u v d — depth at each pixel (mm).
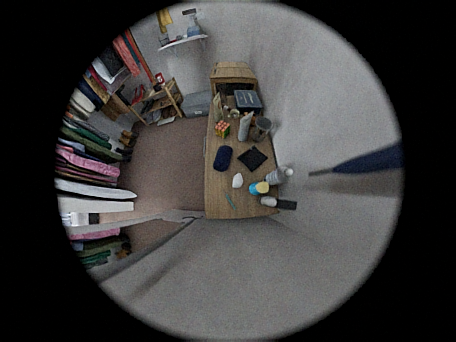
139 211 761
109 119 557
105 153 423
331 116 118
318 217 171
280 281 76
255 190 363
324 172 132
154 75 525
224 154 393
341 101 76
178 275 93
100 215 636
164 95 855
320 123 158
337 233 97
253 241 251
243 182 417
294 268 96
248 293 65
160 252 149
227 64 520
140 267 72
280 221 382
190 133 996
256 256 169
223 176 422
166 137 990
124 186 825
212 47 402
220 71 465
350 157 90
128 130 1015
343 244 69
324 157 165
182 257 155
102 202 347
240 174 395
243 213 384
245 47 408
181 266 122
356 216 63
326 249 102
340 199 113
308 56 83
